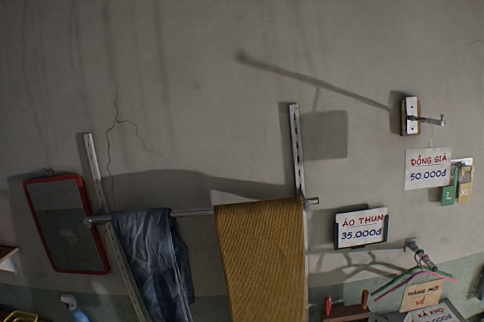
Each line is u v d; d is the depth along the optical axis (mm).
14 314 1197
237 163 977
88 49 900
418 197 974
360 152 945
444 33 818
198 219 1036
